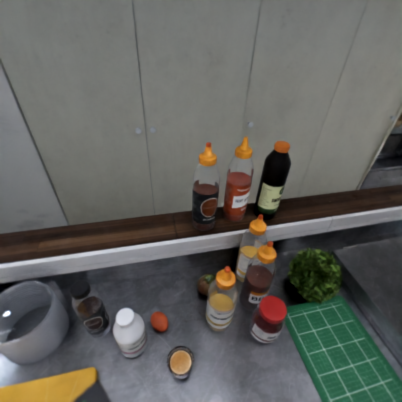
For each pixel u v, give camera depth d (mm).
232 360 621
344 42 1393
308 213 832
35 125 1296
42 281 706
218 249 773
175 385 575
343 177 2113
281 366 615
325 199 896
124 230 735
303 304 744
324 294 686
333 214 833
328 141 1824
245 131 1612
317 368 612
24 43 1075
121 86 1275
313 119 1673
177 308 721
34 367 588
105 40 1137
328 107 1640
